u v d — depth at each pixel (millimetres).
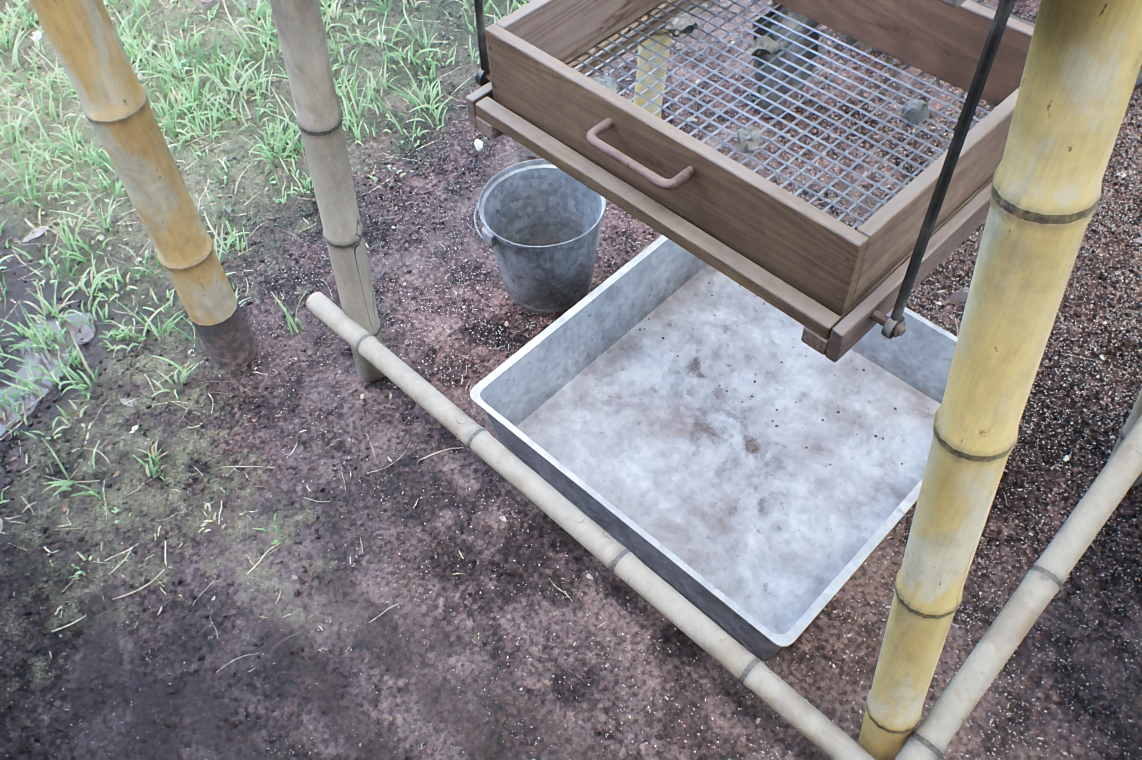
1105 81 574
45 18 1426
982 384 774
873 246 1061
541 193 2124
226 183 2407
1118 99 587
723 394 1967
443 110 2547
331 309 1826
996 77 1303
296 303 2163
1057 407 1915
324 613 1722
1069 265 688
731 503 1818
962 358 776
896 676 1143
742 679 1375
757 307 2099
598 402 1967
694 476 1856
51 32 1445
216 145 2498
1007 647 1244
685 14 1443
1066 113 594
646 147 1191
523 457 1849
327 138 1478
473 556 1777
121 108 1554
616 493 1841
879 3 1364
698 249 1187
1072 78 578
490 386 1816
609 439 1913
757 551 1757
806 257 1100
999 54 1280
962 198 1202
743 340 2047
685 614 1426
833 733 1313
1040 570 1267
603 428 1929
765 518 1796
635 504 1825
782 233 1105
